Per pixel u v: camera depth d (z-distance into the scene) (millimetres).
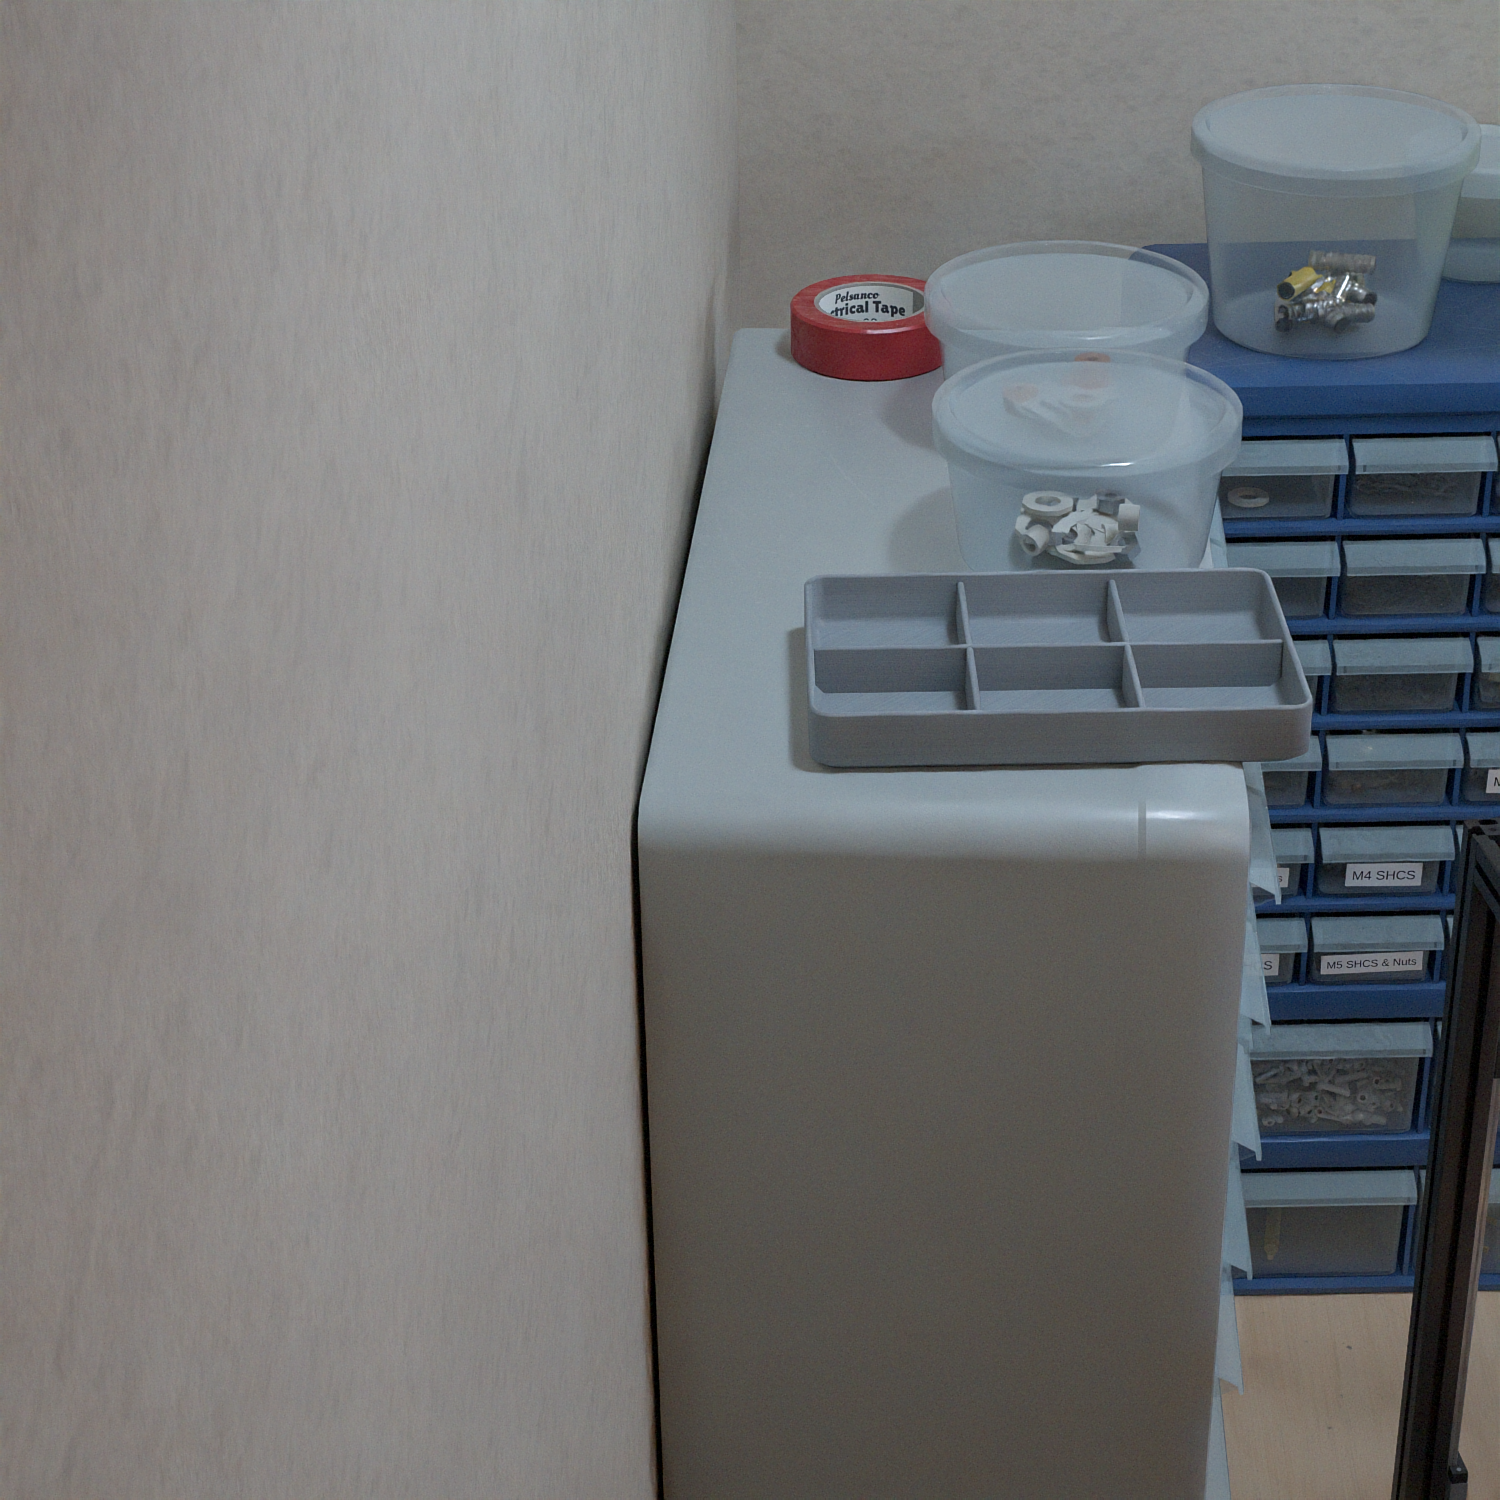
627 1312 827
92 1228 281
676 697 873
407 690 455
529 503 599
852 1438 914
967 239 1316
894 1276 884
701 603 926
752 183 1309
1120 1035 839
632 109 811
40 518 262
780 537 967
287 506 366
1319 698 1217
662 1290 893
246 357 343
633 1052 838
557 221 642
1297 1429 1273
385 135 432
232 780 338
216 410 328
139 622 296
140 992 298
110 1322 288
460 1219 514
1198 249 1275
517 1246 590
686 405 1015
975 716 824
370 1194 427
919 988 837
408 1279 461
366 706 421
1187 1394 895
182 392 313
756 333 1122
